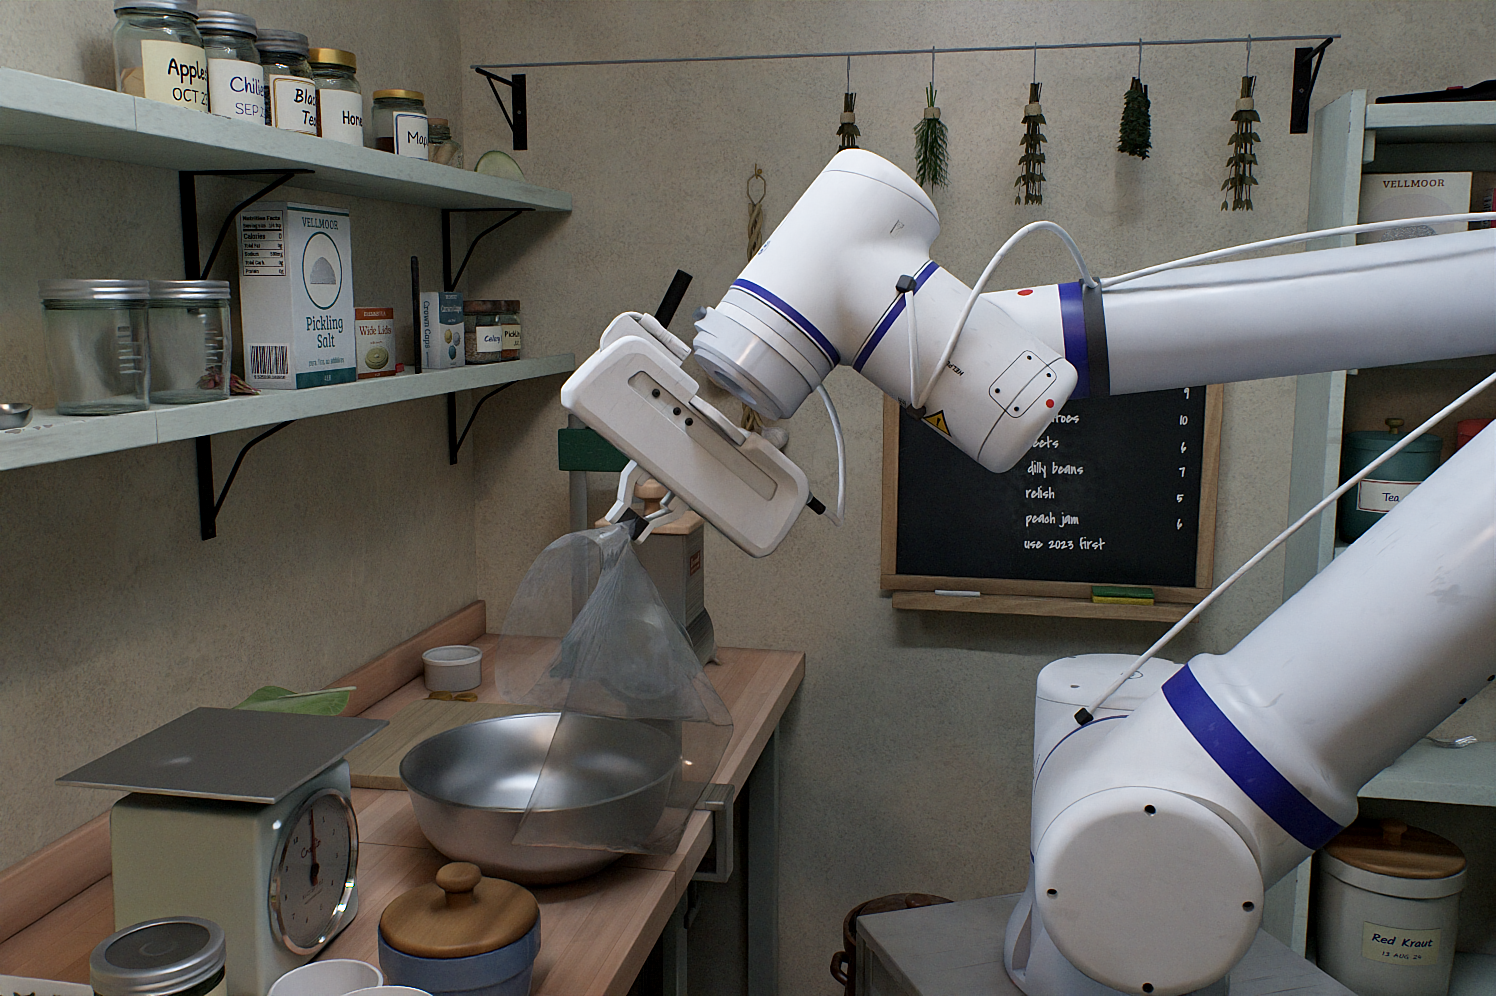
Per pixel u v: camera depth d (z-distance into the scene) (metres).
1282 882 1.950
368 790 1.572
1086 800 0.944
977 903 1.349
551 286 2.182
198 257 1.477
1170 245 1.976
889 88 2.025
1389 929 1.859
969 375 0.941
